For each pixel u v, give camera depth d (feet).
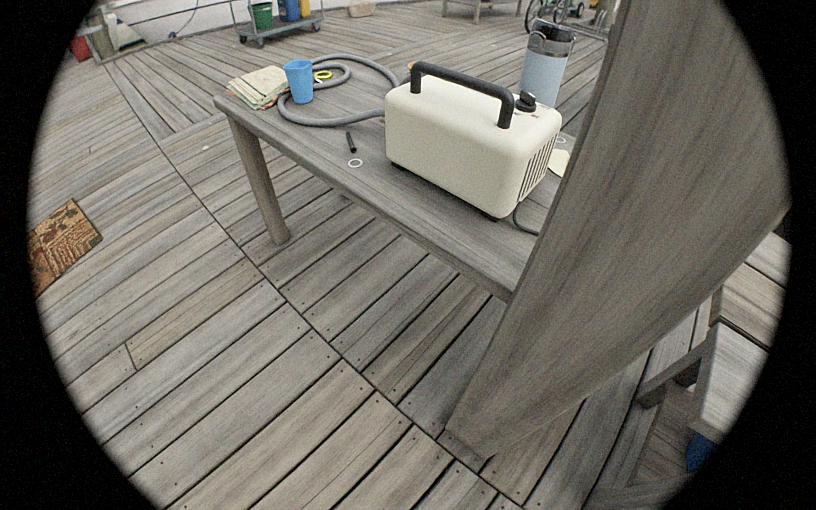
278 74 2.999
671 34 0.443
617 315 0.839
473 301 3.700
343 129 2.366
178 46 11.887
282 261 4.041
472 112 1.543
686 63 0.450
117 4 11.178
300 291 3.742
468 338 3.377
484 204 1.644
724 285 1.255
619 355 0.904
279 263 4.017
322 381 3.012
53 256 3.851
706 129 0.480
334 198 4.897
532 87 1.936
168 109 7.276
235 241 4.258
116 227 4.356
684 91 0.477
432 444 2.628
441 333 3.417
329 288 3.786
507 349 1.318
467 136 1.491
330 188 5.072
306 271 3.947
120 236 4.241
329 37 11.258
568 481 2.342
